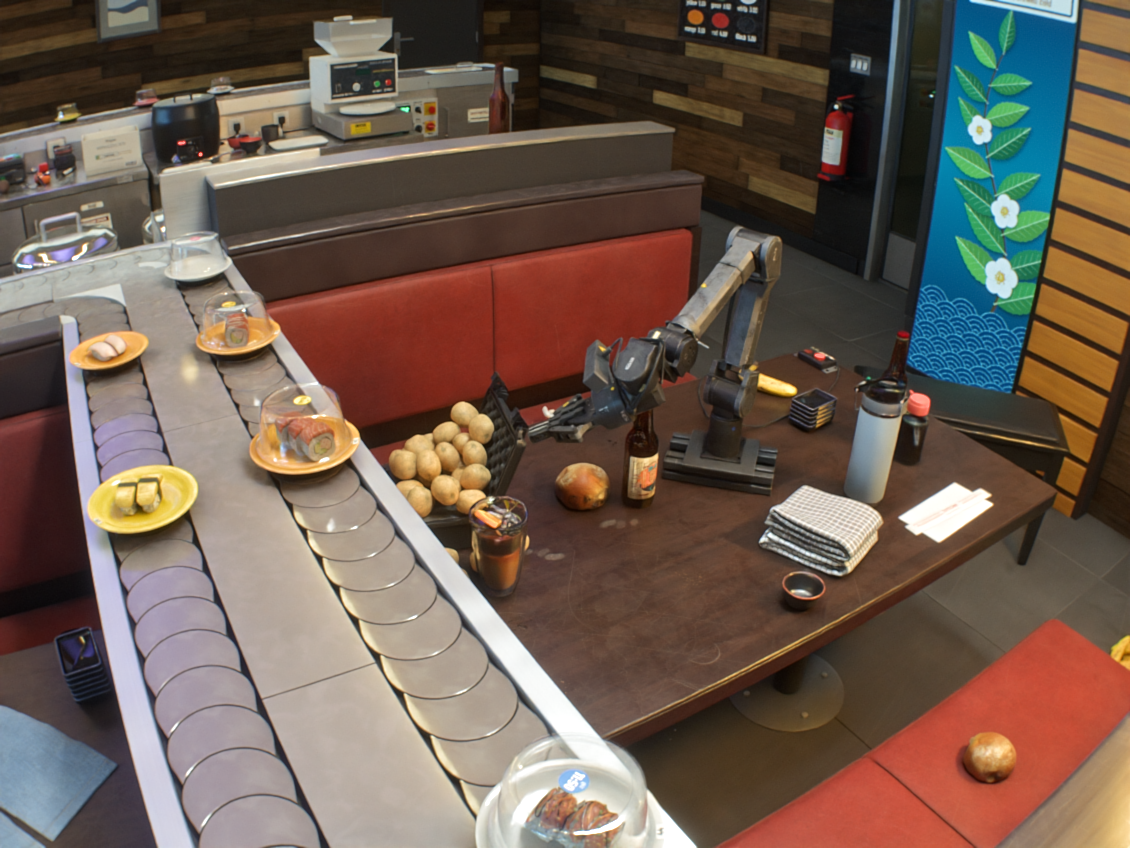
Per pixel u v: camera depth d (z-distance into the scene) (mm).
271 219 2043
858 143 4762
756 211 5672
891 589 1423
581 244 2435
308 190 2061
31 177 3561
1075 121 2472
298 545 1002
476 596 936
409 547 1027
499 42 7240
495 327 2358
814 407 1882
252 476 1126
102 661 1161
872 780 1387
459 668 844
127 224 3562
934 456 1808
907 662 2267
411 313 2205
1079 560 2635
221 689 797
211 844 636
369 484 1120
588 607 1391
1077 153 2500
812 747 2017
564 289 2417
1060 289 2715
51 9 5216
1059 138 2761
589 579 1453
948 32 3059
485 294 2296
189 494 1041
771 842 1285
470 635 887
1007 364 3234
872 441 1560
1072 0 2520
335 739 749
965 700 1544
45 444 1551
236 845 639
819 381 2113
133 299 1687
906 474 1744
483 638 879
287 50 6348
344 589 943
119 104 5826
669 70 6046
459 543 1506
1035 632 1715
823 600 1402
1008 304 3165
